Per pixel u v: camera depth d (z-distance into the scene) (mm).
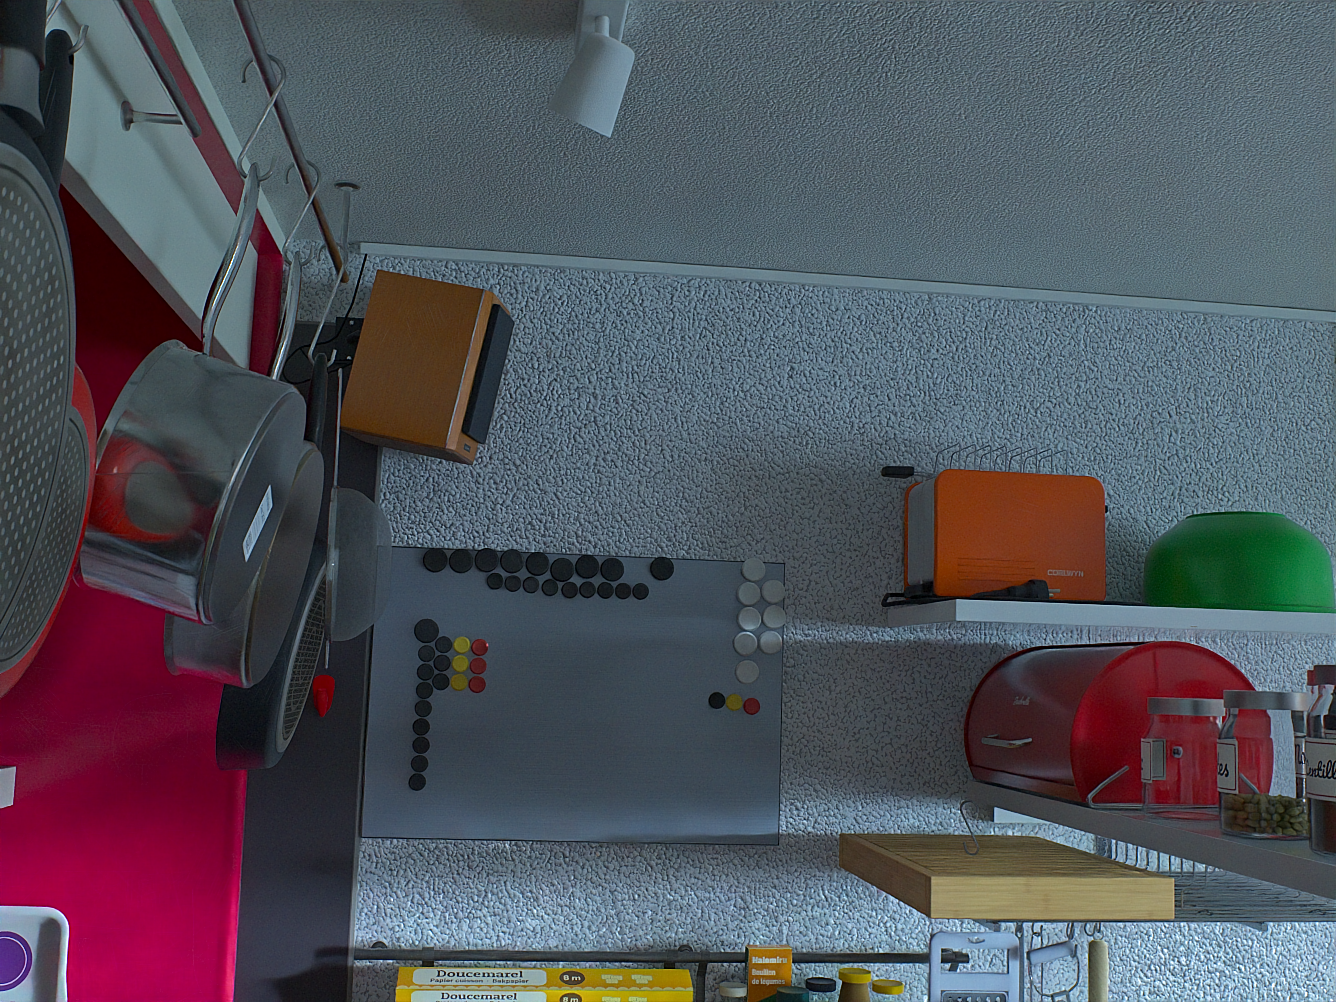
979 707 1793
